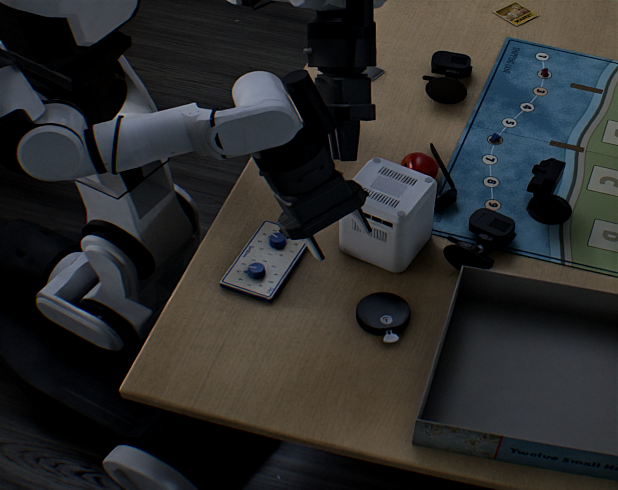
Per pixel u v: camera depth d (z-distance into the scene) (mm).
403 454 1405
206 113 1304
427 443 1408
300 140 1362
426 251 1689
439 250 1693
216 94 2966
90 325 1981
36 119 1268
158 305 2000
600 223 1766
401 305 1579
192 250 1920
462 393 1489
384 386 1488
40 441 2086
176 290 1578
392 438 1423
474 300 1620
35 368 2047
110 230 1725
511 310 1612
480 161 1851
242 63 3076
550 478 1396
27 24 1339
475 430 1356
